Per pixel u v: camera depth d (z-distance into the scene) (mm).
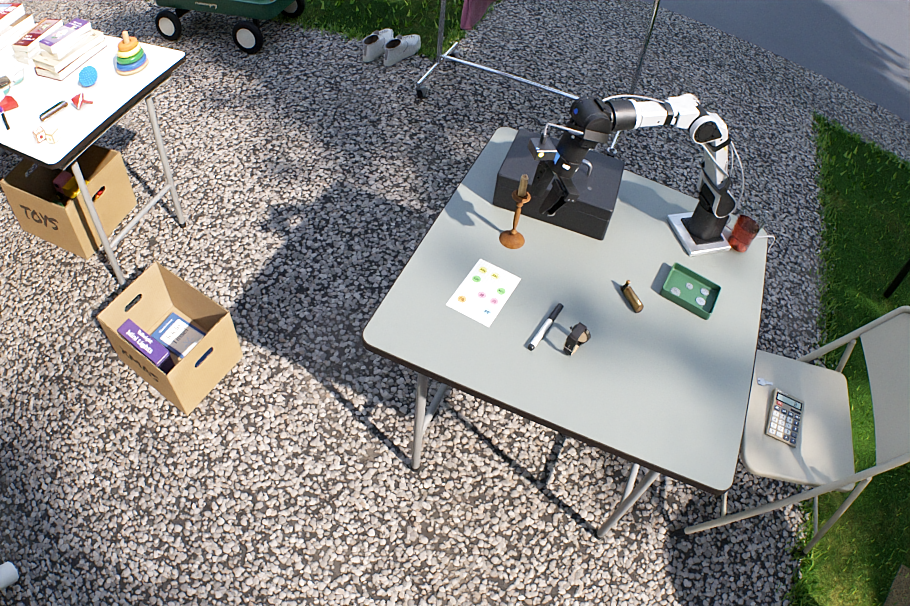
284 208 2482
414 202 2540
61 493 1704
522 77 3162
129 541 1649
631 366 1281
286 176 2595
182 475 1795
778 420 1515
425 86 2930
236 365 2043
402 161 2688
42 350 2008
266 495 1786
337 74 3077
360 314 2198
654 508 1829
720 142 1239
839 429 1516
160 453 1831
